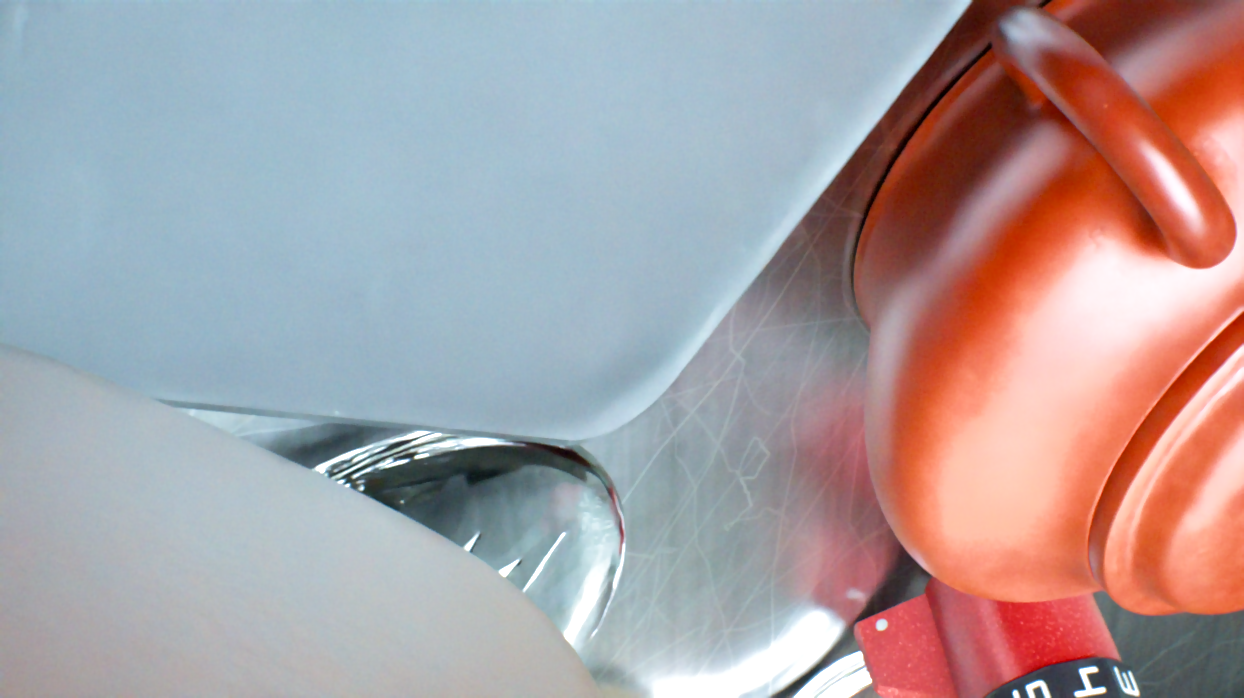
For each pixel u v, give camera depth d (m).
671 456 0.393
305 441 0.348
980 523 0.371
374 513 0.065
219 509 0.063
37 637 0.058
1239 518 0.362
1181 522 0.361
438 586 0.064
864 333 0.399
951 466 0.363
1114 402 0.356
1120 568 0.370
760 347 0.388
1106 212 0.347
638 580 0.409
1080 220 0.348
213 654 0.060
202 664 0.059
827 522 0.427
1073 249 0.348
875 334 0.373
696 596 0.420
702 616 0.425
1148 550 0.366
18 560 0.059
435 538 0.065
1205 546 0.364
